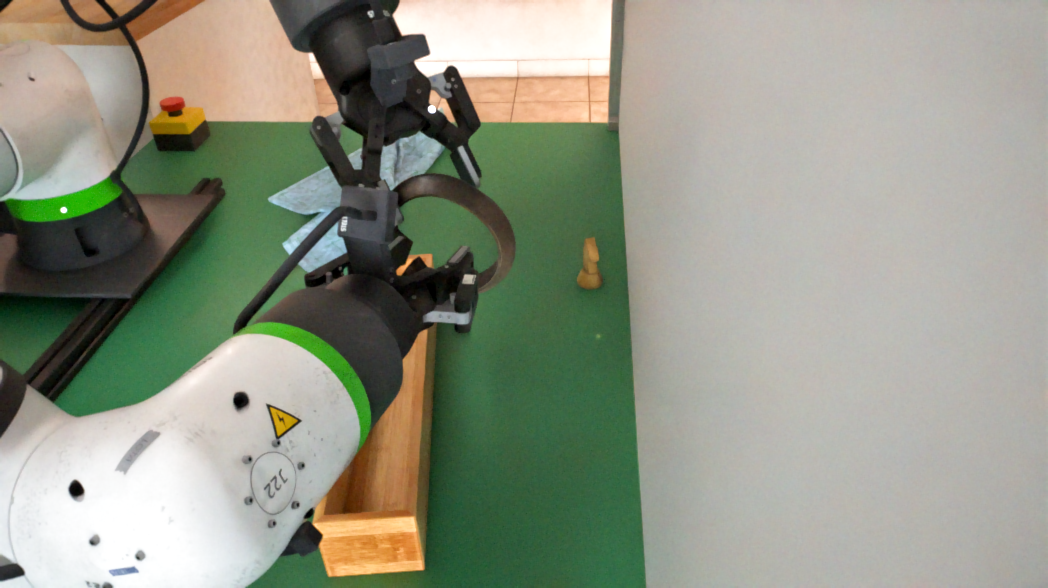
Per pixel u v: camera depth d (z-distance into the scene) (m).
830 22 0.175
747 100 0.263
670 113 0.507
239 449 0.360
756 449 0.238
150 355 0.871
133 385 0.830
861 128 0.153
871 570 0.143
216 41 1.624
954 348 0.113
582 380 0.812
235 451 0.358
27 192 0.903
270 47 1.876
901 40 0.135
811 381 0.183
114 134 1.448
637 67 0.864
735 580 0.266
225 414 0.370
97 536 0.344
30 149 0.830
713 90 0.335
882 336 0.140
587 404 0.782
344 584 0.622
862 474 0.149
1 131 0.807
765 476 0.226
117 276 0.941
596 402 0.784
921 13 0.127
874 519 0.142
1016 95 0.098
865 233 0.150
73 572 0.359
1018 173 0.097
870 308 0.146
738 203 0.274
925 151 0.124
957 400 0.112
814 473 0.179
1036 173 0.094
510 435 0.750
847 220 0.160
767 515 0.223
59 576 0.364
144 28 1.378
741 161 0.271
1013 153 0.099
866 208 0.149
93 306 0.901
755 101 0.250
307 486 0.391
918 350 0.125
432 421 0.770
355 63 0.608
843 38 0.165
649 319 0.633
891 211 0.137
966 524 0.109
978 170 0.107
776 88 0.223
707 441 0.330
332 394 0.420
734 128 0.285
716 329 0.314
